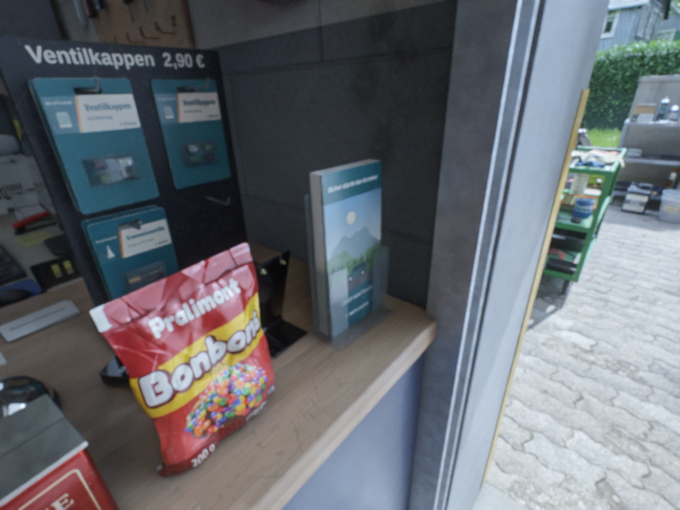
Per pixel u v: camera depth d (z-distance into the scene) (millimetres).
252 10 584
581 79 575
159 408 252
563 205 2264
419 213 507
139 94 428
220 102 510
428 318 476
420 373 518
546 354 1694
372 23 454
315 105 565
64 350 441
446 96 424
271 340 440
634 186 3400
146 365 240
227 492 276
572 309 2025
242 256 306
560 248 2457
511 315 672
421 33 418
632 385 1504
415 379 508
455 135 371
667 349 1696
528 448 1258
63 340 460
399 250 555
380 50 459
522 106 377
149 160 434
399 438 524
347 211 396
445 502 703
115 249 431
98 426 336
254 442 315
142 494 277
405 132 477
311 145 603
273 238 780
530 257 661
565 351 1709
